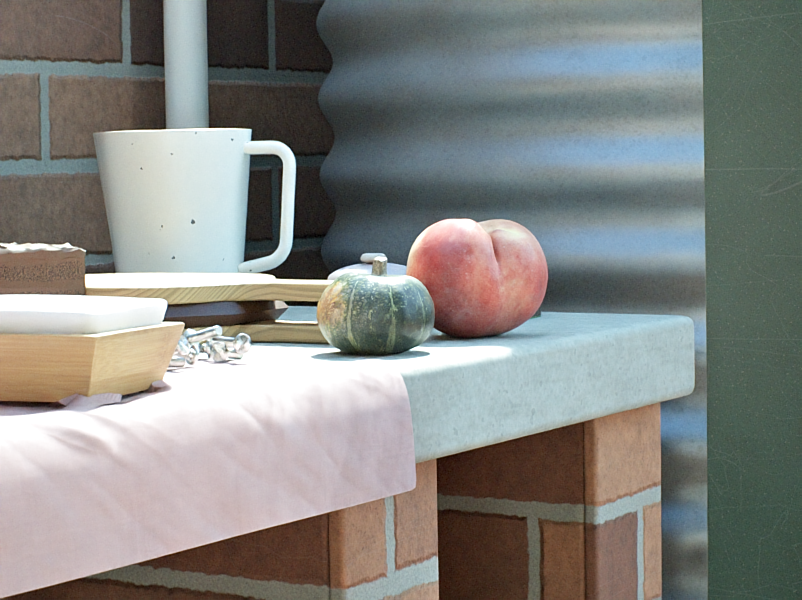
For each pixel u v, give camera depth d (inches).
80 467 39.82
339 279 53.07
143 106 79.29
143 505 41.23
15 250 56.23
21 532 38.29
